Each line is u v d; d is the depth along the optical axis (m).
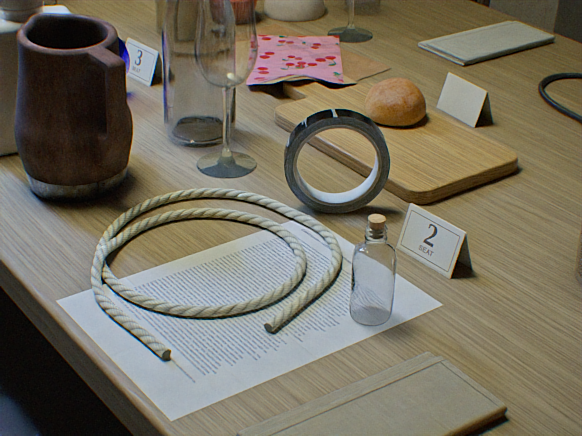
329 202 1.170
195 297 1.028
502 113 1.425
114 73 1.092
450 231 1.066
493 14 1.785
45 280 1.048
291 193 1.215
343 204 1.171
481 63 1.583
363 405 0.874
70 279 1.051
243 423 0.870
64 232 1.130
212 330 0.982
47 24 1.187
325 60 1.568
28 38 1.151
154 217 1.140
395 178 1.213
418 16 1.763
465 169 1.236
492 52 1.594
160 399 0.893
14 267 1.068
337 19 1.739
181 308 0.995
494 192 1.228
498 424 0.874
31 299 1.039
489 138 1.355
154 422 0.872
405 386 0.896
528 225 1.163
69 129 1.136
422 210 1.092
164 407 0.885
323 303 1.024
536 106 1.449
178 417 0.874
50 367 1.378
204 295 1.031
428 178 1.214
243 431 0.849
